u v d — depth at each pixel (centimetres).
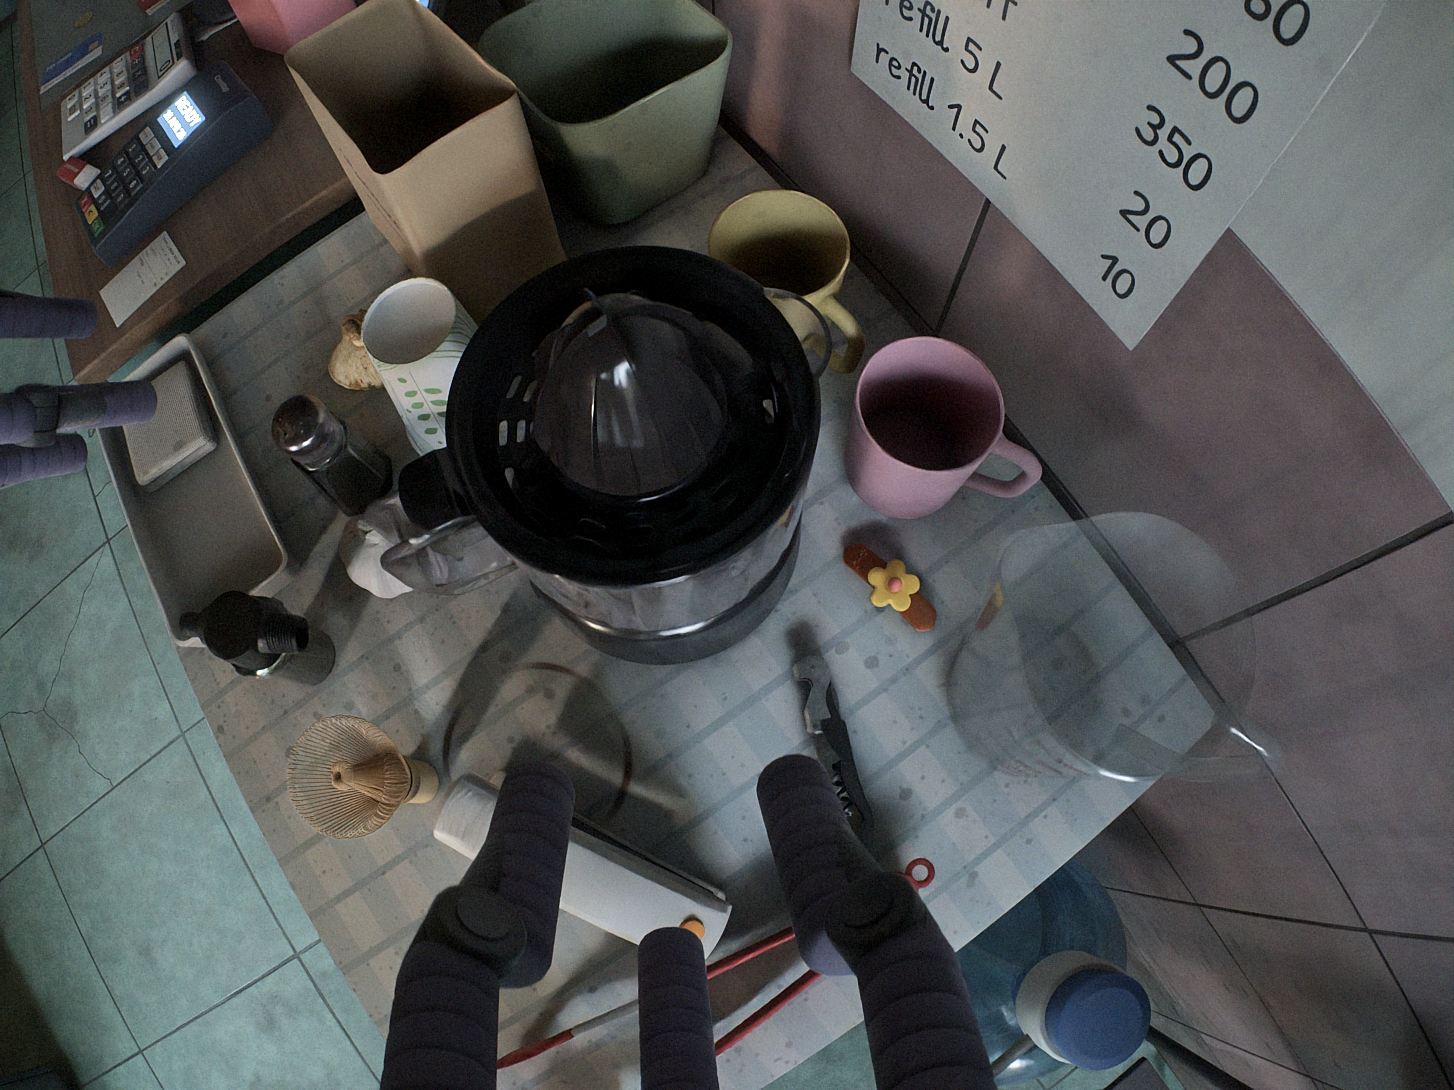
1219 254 30.2
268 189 58.4
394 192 39.0
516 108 39.8
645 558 31.9
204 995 109.0
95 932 110.8
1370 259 23.5
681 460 32.5
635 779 46.6
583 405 29.1
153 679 123.2
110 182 55.3
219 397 52.0
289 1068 106.4
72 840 115.0
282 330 54.6
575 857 39.0
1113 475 46.5
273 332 54.6
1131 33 26.2
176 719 121.6
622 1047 42.3
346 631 48.8
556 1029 42.6
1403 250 22.0
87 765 118.8
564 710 47.6
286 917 113.3
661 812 46.1
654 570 31.7
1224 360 33.5
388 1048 8.7
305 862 44.9
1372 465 28.6
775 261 53.4
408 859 45.1
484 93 43.8
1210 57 23.9
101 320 55.5
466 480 32.7
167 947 110.9
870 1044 9.6
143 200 54.6
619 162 49.1
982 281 46.7
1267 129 23.8
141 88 60.4
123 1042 105.5
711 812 46.1
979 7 31.9
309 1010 109.3
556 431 31.2
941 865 45.2
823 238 49.2
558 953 43.8
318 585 49.6
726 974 43.6
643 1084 13.4
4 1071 101.3
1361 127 20.7
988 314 48.2
